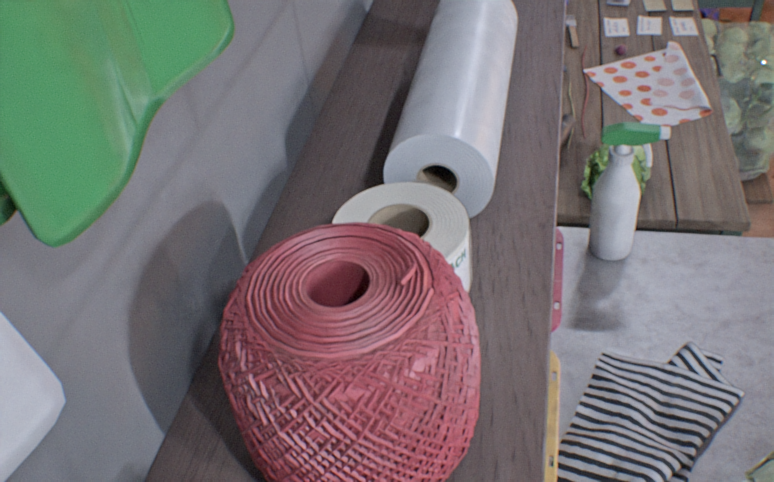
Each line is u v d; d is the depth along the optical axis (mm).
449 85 561
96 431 375
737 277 1163
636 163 1339
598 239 1204
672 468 911
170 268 440
